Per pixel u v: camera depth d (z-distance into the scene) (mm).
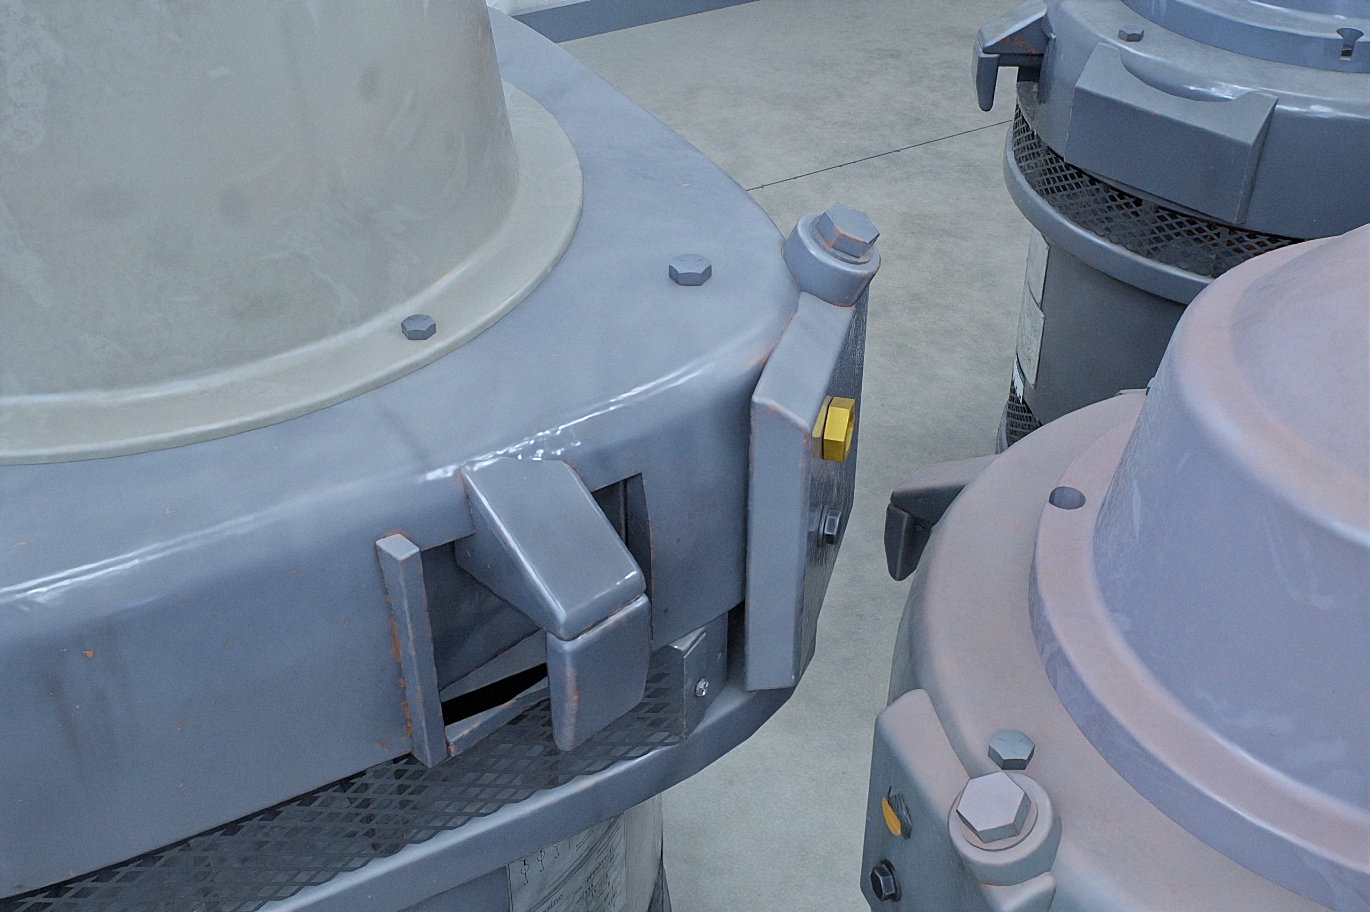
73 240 712
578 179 931
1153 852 750
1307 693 724
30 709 669
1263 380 756
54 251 713
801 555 833
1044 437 1017
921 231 2527
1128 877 738
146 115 699
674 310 828
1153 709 782
